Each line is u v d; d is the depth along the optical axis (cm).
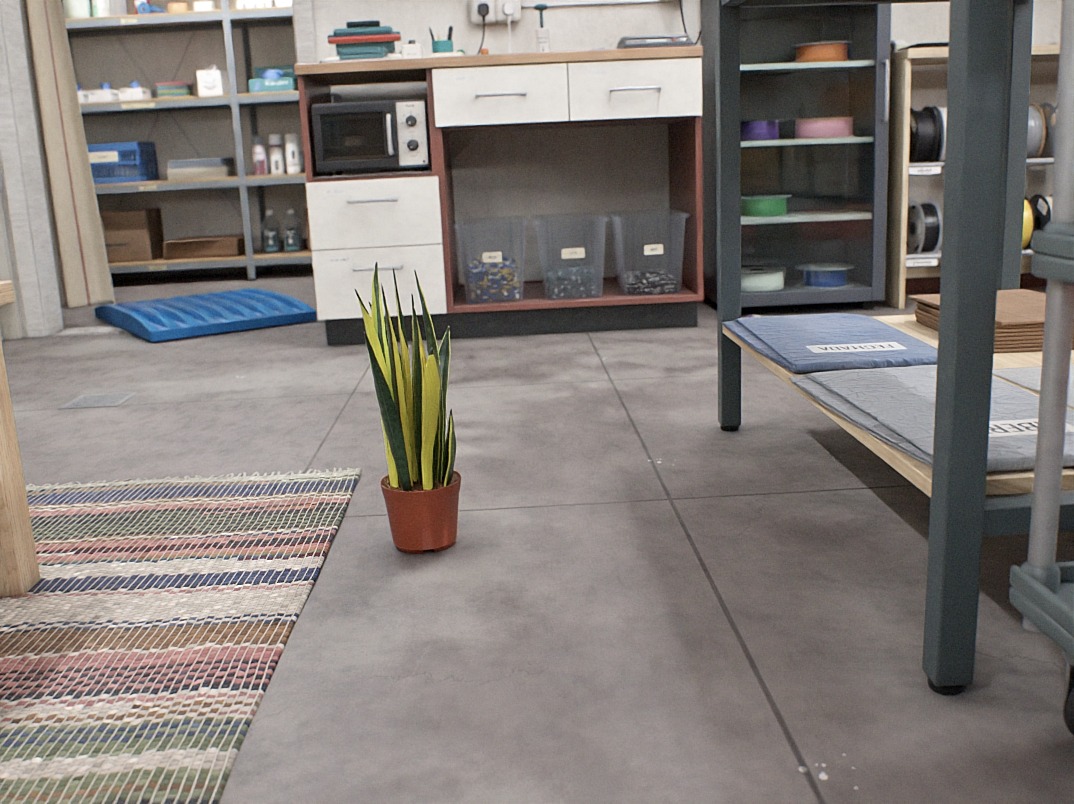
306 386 270.2
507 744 101.5
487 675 115.4
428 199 313.4
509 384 261.4
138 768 98.9
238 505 175.8
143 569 149.0
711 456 193.0
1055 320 88.5
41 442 225.6
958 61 92.7
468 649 121.7
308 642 125.3
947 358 99.0
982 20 90.6
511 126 312.3
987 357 97.7
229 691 113.0
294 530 162.4
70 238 392.0
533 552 150.6
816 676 111.6
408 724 106.0
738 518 160.3
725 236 199.9
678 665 115.6
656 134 369.2
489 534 158.6
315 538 158.2
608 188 373.0
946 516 101.3
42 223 377.7
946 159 96.6
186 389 273.5
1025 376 148.2
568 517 164.3
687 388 248.2
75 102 387.6
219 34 539.3
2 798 94.5
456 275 359.4
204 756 100.6
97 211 395.5
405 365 148.5
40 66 376.0
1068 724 94.9
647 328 331.9
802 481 176.3
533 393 250.4
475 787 94.7
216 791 94.8
